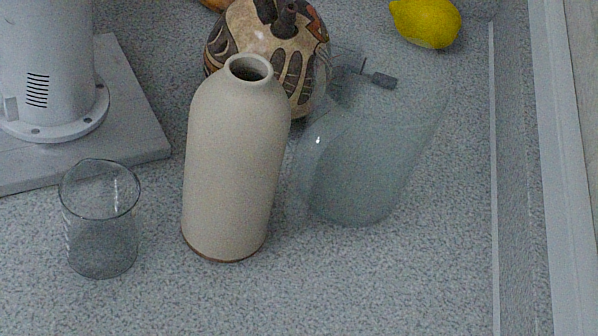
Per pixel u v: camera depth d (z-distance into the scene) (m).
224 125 0.630
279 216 0.814
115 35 0.962
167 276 0.740
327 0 1.093
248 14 0.812
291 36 0.804
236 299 0.736
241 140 0.635
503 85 0.973
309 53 0.817
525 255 0.737
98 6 0.995
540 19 0.853
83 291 0.713
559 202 0.662
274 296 0.746
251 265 0.766
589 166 0.681
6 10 0.697
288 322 0.729
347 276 0.777
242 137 0.633
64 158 0.792
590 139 0.694
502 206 0.852
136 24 0.984
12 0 0.686
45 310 0.693
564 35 0.821
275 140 0.651
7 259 0.722
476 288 0.796
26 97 0.773
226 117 0.628
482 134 0.959
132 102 0.863
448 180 0.894
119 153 0.809
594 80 0.718
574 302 0.581
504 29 1.039
